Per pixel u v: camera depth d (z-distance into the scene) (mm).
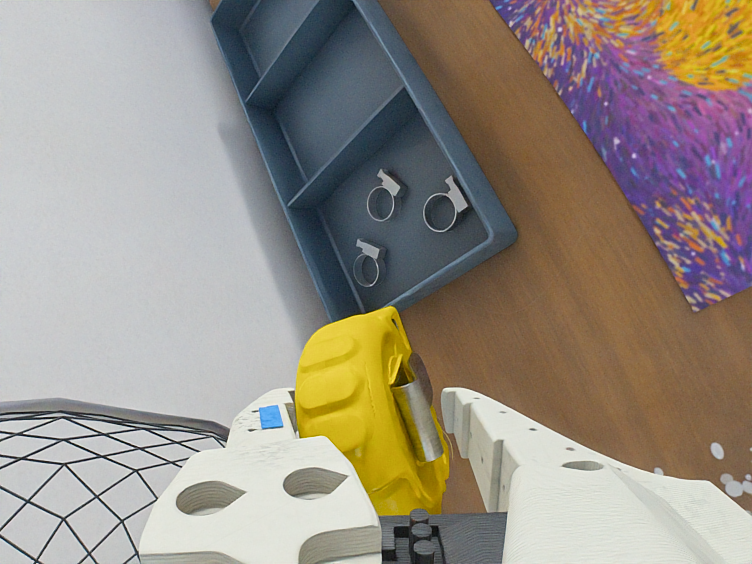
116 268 289
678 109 204
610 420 242
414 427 101
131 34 405
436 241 308
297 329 373
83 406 174
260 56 423
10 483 191
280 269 393
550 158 253
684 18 196
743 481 195
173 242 331
